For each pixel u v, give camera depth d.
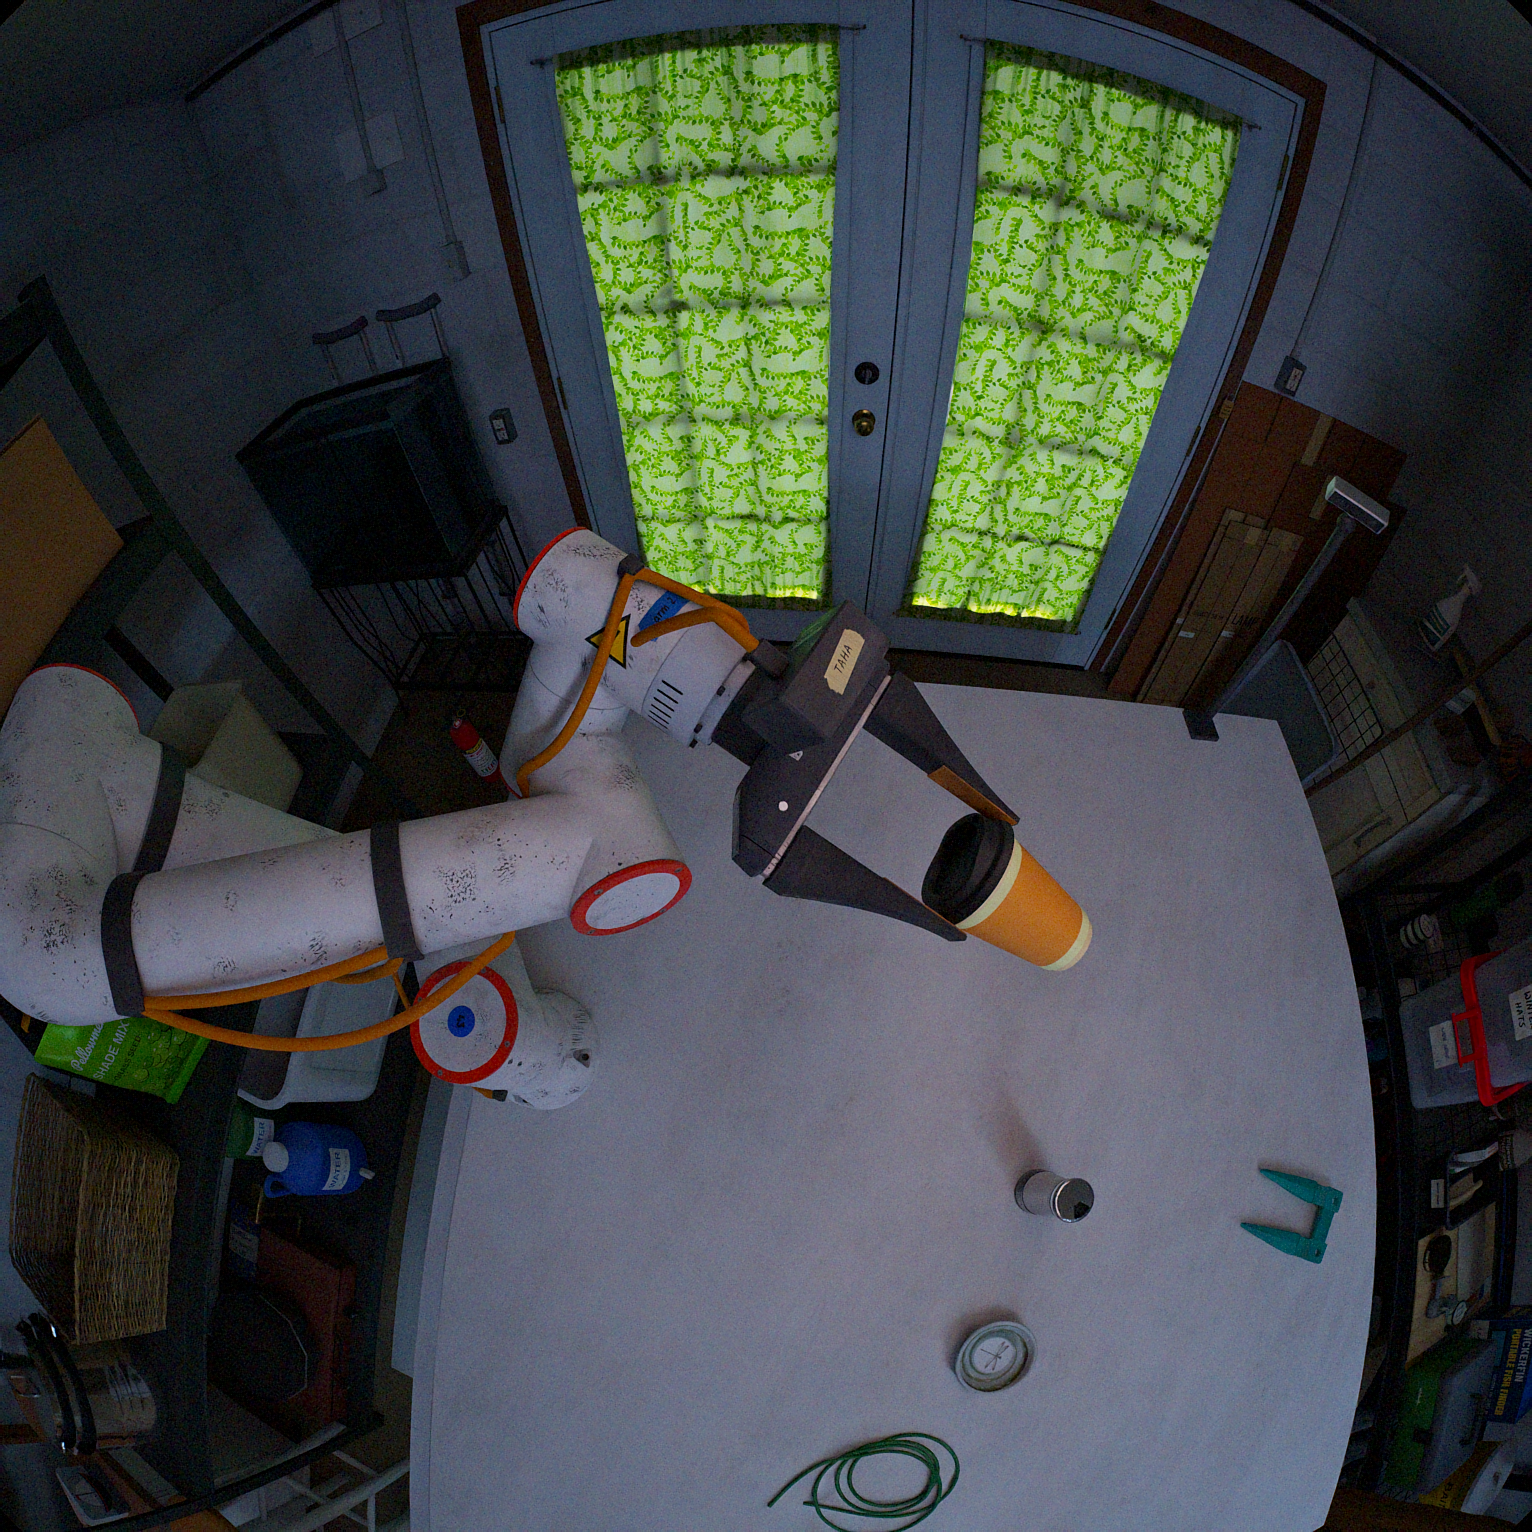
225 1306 0.690
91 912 0.172
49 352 0.460
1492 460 0.772
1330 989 0.612
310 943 0.238
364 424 1.072
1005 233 0.947
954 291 1.098
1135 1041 0.621
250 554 1.313
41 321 0.239
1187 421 1.237
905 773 0.848
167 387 0.846
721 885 0.765
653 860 0.327
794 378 1.350
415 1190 1.209
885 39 0.610
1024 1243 0.505
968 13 0.522
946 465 1.511
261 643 0.851
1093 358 1.153
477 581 2.058
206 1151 0.637
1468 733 0.858
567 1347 0.452
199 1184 0.596
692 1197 0.558
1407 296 0.647
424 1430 0.361
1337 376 0.942
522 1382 0.420
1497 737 0.764
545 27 0.574
